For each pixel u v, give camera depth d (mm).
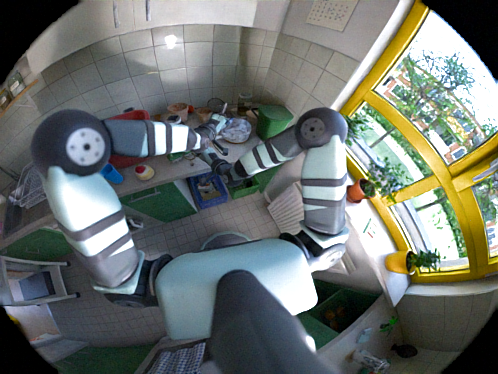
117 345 597
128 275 159
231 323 63
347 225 706
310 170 229
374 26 167
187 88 680
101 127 99
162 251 1173
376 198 582
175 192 757
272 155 276
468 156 176
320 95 543
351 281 770
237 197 1527
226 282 149
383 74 324
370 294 599
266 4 302
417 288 377
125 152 142
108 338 606
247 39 500
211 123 406
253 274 202
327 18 260
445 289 235
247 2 190
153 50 393
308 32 379
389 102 377
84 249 102
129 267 163
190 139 277
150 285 182
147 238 1193
